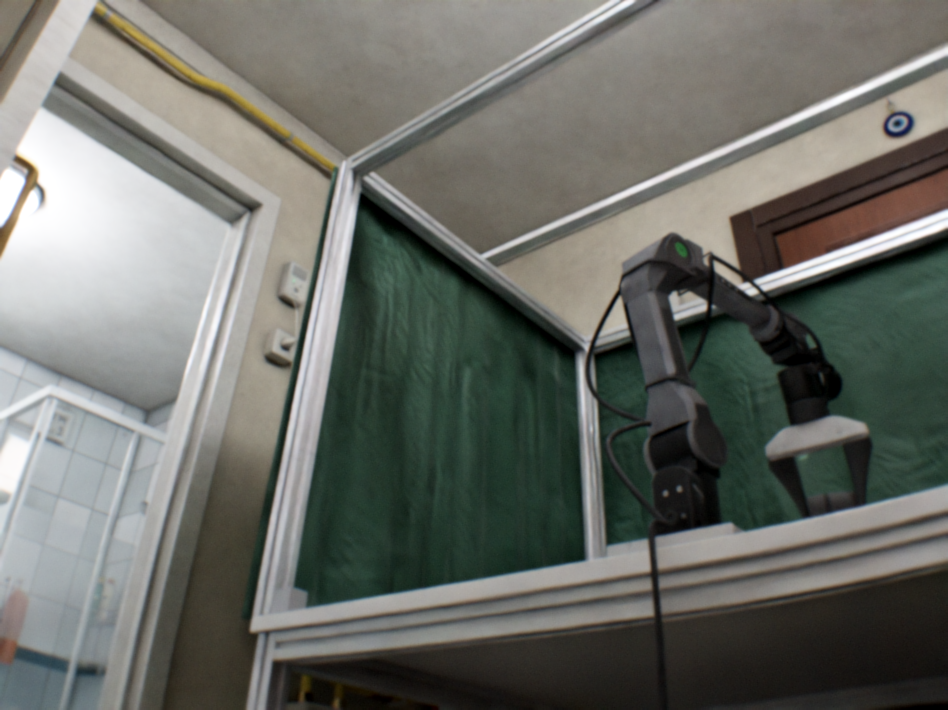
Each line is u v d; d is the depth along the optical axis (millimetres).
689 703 1566
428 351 1837
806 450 1203
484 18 2375
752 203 2582
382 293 1797
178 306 3745
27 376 4219
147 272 3538
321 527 1417
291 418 1438
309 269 2589
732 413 1989
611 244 2900
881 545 728
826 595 765
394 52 2494
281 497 1347
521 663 1286
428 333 1864
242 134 2590
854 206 2333
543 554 1895
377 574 1470
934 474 1614
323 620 1136
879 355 1827
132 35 2337
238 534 2038
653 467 1002
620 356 2308
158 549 1905
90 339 4040
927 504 710
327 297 1572
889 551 729
